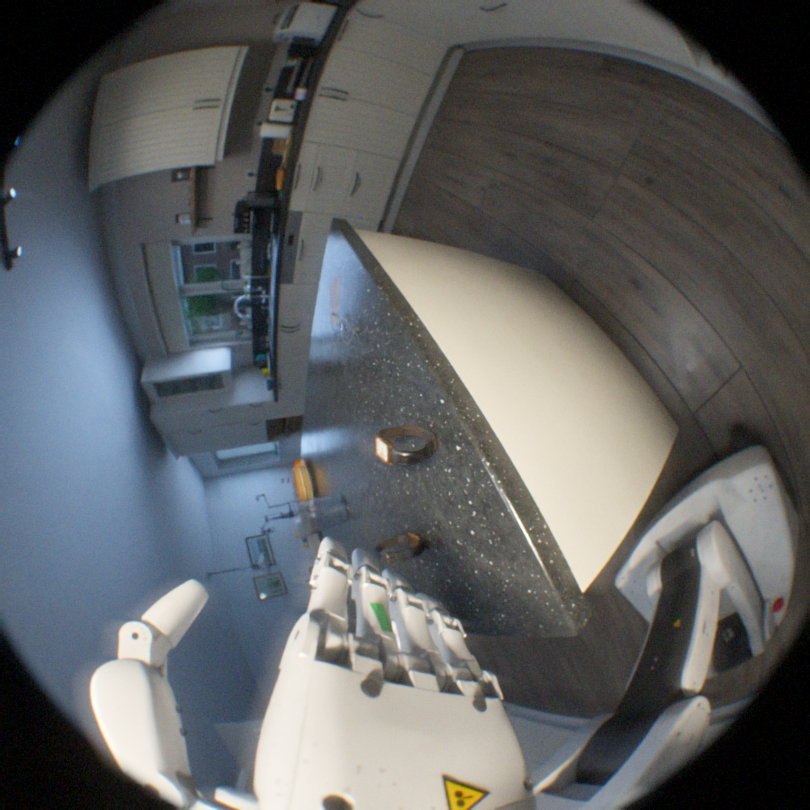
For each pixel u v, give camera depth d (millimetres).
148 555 1627
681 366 604
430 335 365
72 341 975
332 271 603
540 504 273
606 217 717
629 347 769
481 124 1045
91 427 1208
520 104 800
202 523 3768
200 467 4383
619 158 567
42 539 420
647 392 667
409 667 61
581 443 367
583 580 223
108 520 1177
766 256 223
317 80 848
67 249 713
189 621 55
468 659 78
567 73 508
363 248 492
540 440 338
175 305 2089
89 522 928
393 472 446
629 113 420
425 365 330
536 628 204
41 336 620
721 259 389
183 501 3122
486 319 504
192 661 1402
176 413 2461
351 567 106
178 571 2156
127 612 922
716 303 450
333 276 600
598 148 618
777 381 278
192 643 1625
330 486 895
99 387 1377
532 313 629
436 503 345
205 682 1355
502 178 1068
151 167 893
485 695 62
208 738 673
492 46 687
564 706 859
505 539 243
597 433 402
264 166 1553
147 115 569
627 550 783
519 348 477
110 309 1521
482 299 562
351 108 1090
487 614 270
